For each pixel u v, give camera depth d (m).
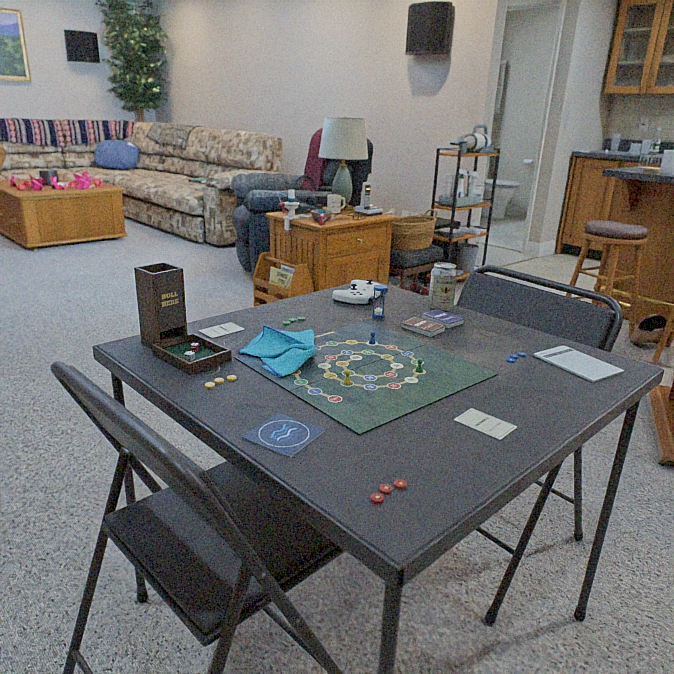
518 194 7.273
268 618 1.455
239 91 6.121
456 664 1.352
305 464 0.848
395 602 0.729
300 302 1.546
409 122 4.583
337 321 1.418
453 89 4.225
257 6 5.602
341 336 1.319
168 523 1.095
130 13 7.003
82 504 1.838
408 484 0.811
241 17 5.818
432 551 0.708
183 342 1.246
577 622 1.476
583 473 2.093
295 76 5.432
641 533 1.801
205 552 1.028
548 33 6.553
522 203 7.261
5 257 4.603
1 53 6.233
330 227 3.152
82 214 4.980
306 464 0.848
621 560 1.688
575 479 1.612
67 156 6.629
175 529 1.081
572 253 5.372
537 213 5.151
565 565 1.661
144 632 1.404
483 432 0.948
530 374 1.168
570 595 1.558
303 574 1.016
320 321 1.414
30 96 6.554
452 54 4.166
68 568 1.587
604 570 1.648
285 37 5.411
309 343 1.243
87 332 3.189
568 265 4.988
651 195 3.427
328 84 5.141
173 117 7.242
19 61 6.365
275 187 4.557
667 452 2.135
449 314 1.454
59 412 2.370
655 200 3.418
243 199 4.568
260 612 1.471
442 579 1.596
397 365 1.180
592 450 2.239
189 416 0.973
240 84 6.081
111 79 6.978
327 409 0.998
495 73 4.043
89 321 3.347
